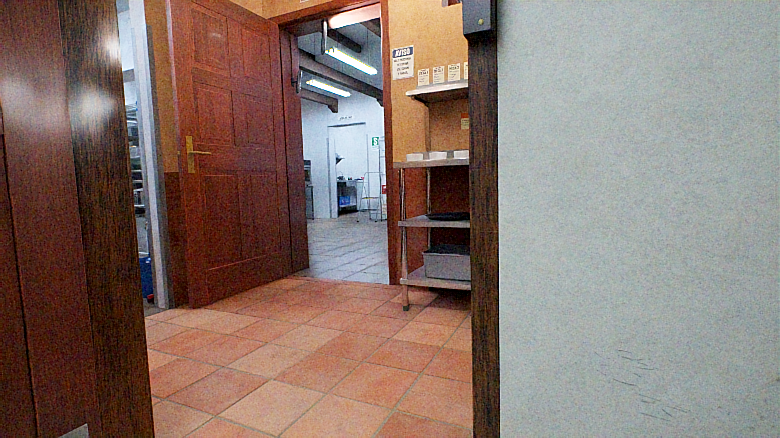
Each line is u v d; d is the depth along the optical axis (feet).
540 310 1.688
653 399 1.533
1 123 2.737
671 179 1.442
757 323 1.373
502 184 1.709
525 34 1.613
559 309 1.654
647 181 1.475
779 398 1.365
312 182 29.983
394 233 9.762
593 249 1.577
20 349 2.859
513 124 1.666
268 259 10.478
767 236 1.339
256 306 8.543
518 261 1.710
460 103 8.782
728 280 1.397
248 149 9.803
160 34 8.315
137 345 3.749
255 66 9.998
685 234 1.439
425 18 8.952
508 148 1.684
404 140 9.457
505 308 1.754
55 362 3.031
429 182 9.089
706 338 1.441
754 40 1.307
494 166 1.717
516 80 1.645
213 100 8.855
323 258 13.798
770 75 1.298
